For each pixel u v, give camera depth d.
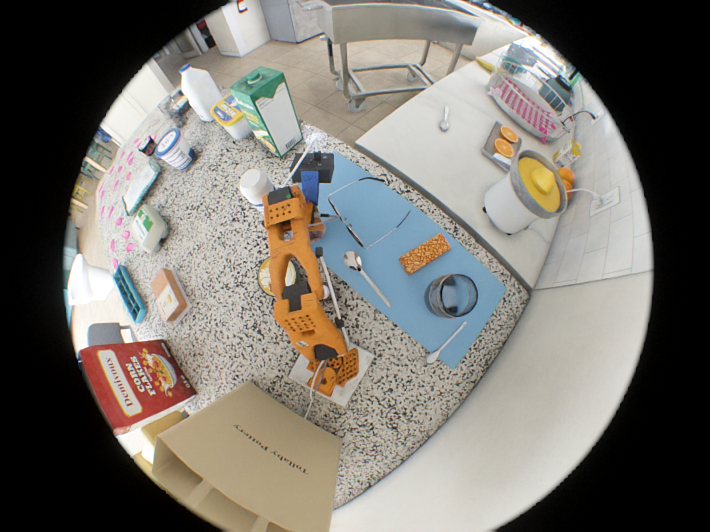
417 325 0.451
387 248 0.478
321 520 0.158
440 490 0.242
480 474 0.214
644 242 0.142
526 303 0.457
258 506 0.140
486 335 0.446
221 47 1.818
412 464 0.366
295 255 0.259
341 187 0.503
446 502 0.206
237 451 0.217
